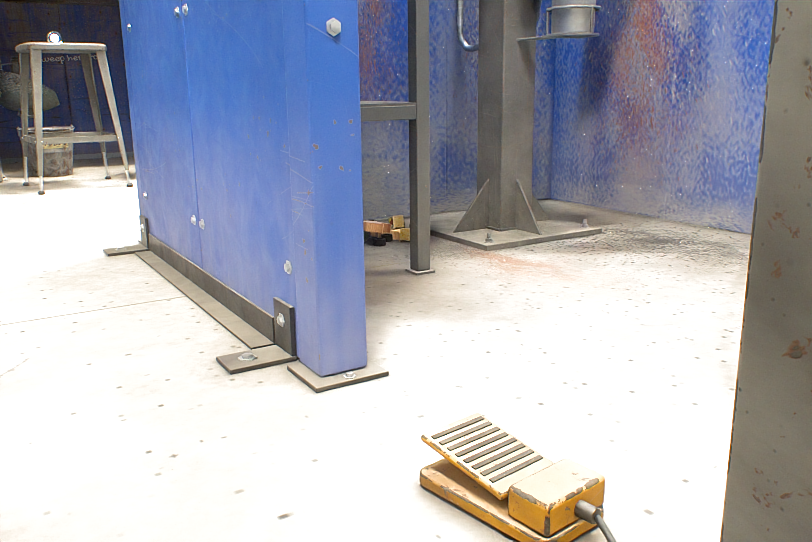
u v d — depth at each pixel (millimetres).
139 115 1883
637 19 2301
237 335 1286
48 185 3361
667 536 711
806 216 272
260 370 1140
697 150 2185
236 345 1251
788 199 277
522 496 693
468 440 795
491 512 723
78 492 802
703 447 882
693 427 933
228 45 1253
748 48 2006
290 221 1125
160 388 1076
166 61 1597
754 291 295
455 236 2040
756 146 2025
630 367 1132
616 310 1415
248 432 936
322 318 1064
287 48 1024
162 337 1296
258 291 1292
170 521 746
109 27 4527
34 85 3011
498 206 2098
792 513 294
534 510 683
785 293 283
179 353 1217
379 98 2302
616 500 773
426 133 1639
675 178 2265
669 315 1380
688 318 1361
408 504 771
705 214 2192
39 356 1212
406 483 811
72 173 3787
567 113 2618
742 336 303
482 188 2113
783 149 276
